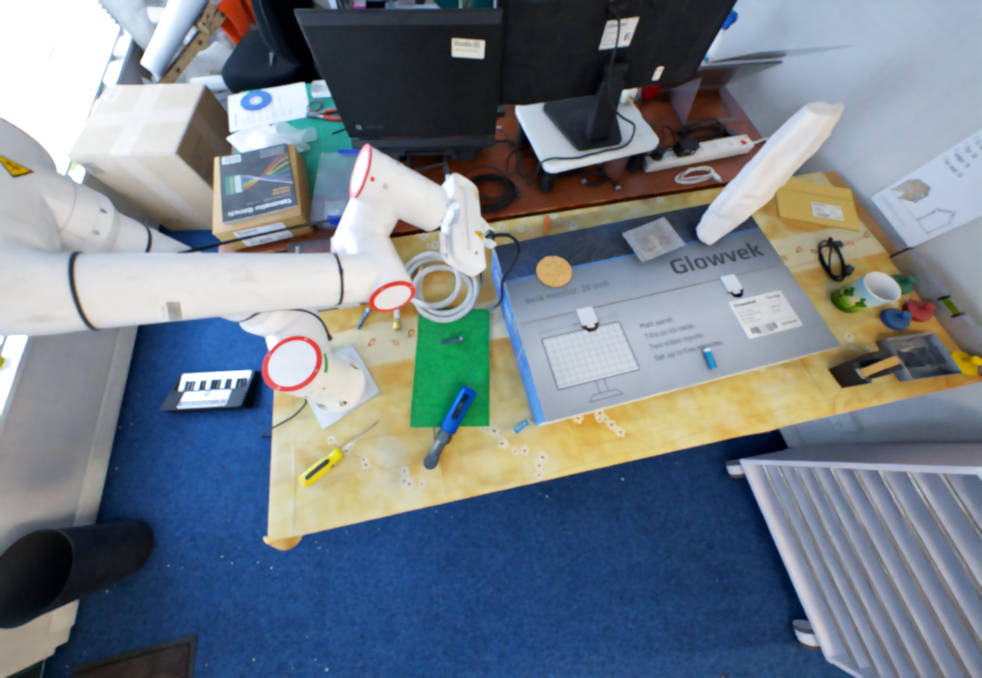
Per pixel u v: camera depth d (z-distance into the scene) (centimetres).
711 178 107.8
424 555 130.9
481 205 102.4
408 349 85.3
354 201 48.3
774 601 126.6
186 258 33.9
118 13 179.9
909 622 89.0
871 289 87.8
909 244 98.1
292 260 40.2
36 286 26.7
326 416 77.8
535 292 76.8
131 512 135.4
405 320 88.4
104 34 172.9
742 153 111.4
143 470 141.4
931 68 88.8
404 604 124.9
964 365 83.4
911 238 97.6
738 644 121.6
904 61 93.4
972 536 79.2
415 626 122.5
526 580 128.2
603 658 119.6
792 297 77.1
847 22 103.8
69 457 129.9
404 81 71.6
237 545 131.5
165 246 43.5
